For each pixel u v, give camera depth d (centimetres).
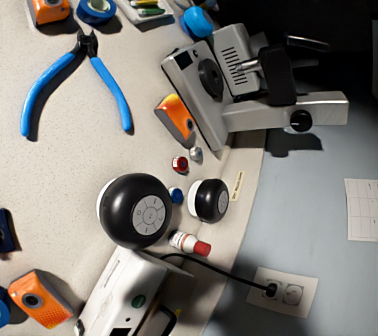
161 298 18.7
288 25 59.4
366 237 14.0
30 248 10.1
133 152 20.1
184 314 21.8
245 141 43.8
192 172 30.4
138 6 16.4
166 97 22.7
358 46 37.6
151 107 21.9
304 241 21.7
